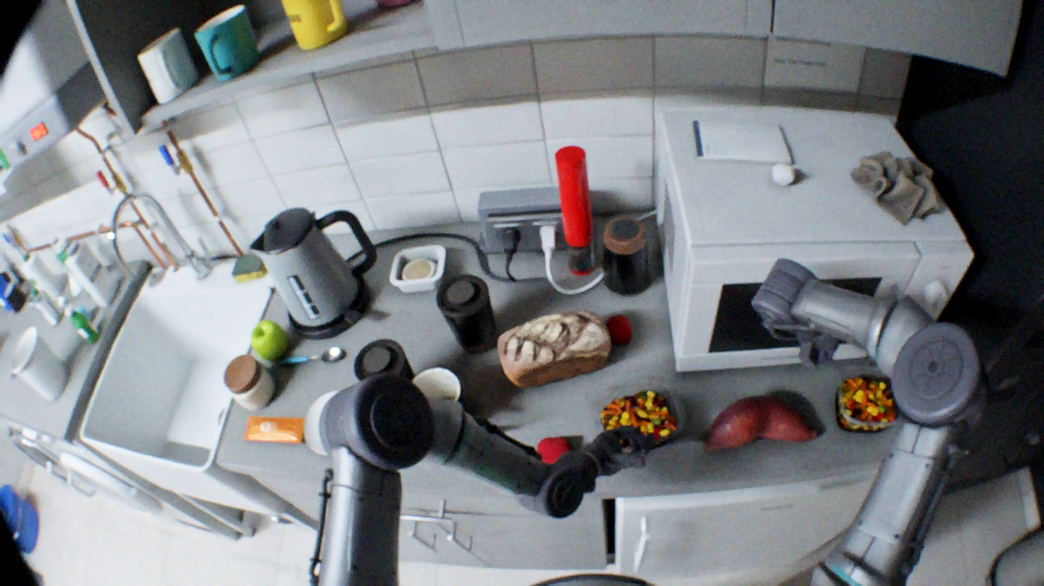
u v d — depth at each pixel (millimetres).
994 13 391
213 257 1174
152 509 1274
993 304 636
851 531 329
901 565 282
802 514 837
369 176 1055
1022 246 545
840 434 727
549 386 859
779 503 766
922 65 750
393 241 1129
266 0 725
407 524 1045
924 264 608
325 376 919
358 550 366
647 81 868
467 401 800
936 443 304
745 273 645
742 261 630
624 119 934
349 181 1065
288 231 850
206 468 852
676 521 823
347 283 966
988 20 402
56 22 480
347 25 604
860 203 669
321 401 867
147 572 1452
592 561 1265
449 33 525
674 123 830
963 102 650
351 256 1105
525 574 1462
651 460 755
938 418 303
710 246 651
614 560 1461
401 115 939
